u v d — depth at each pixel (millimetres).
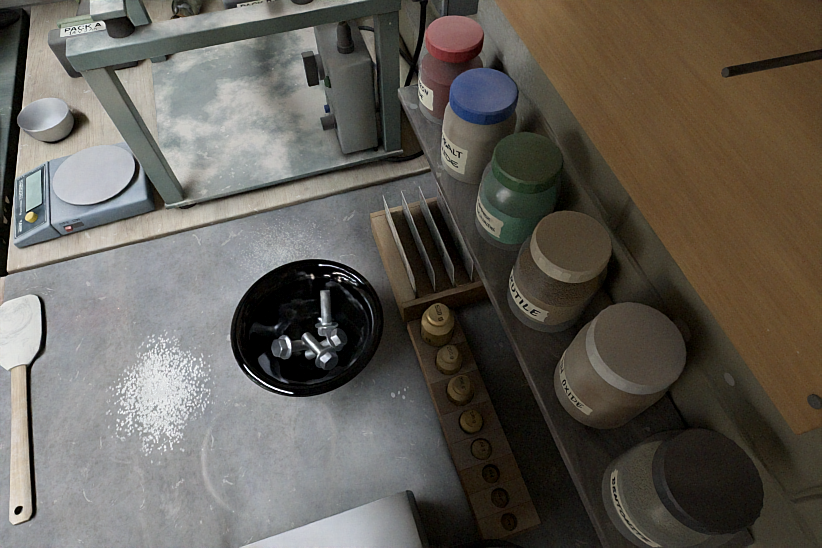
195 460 562
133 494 544
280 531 526
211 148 770
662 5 300
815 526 319
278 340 555
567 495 543
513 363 619
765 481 350
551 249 387
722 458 310
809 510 320
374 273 684
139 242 719
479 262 494
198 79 850
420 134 582
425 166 781
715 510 295
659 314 359
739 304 304
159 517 533
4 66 901
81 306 659
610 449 405
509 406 592
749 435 353
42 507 538
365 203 744
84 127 824
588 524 529
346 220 729
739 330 309
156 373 612
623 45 341
